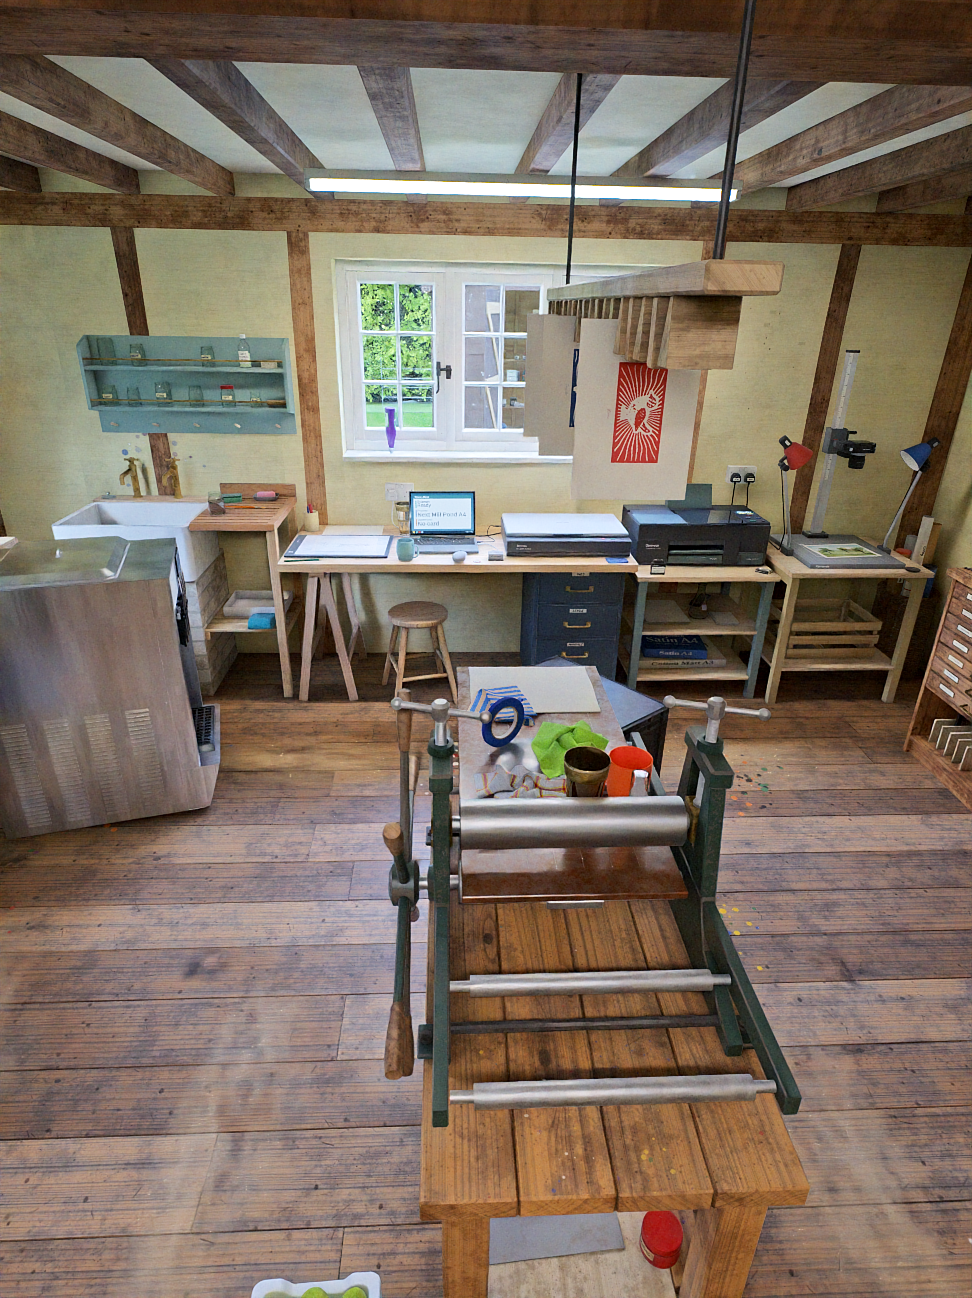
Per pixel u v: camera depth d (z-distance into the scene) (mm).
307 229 3345
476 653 4255
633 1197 1018
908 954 2308
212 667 3733
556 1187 1023
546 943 1415
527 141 2538
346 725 3505
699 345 648
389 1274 1524
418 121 2289
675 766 3241
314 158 2807
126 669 2572
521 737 1786
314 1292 1378
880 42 819
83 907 2429
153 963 2228
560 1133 1090
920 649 4017
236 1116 1814
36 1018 2052
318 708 3647
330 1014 2079
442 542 3598
